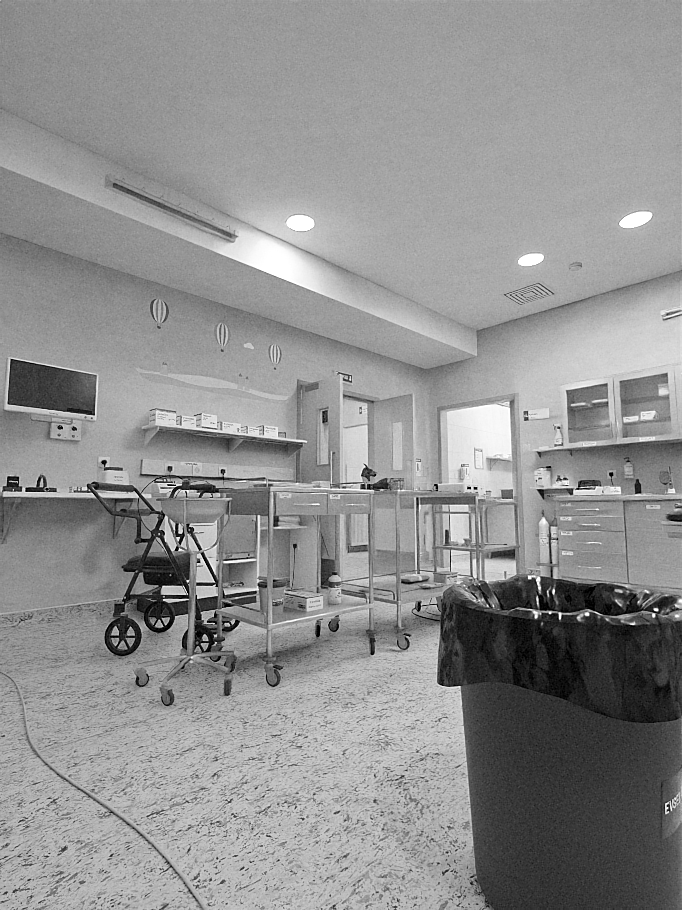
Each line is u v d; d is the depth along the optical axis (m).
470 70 2.503
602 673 0.827
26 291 3.460
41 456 3.447
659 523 4.119
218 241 3.662
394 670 2.385
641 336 4.836
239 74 2.525
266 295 4.391
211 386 4.424
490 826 0.968
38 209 3.115
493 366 6.007
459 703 1.986
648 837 0.851
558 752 0.873
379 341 5.621
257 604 2.659
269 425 4.840
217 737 1.696
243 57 2.429
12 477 3.206
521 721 0.910
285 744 1.646
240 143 3.005
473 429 7.507
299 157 3.126
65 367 3.598
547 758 0.881
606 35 2.318
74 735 1.713
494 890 0.961
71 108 2.739
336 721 1.821
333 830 1.209
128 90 2.621
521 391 5.718
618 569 4.322
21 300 3.435
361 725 1.788
